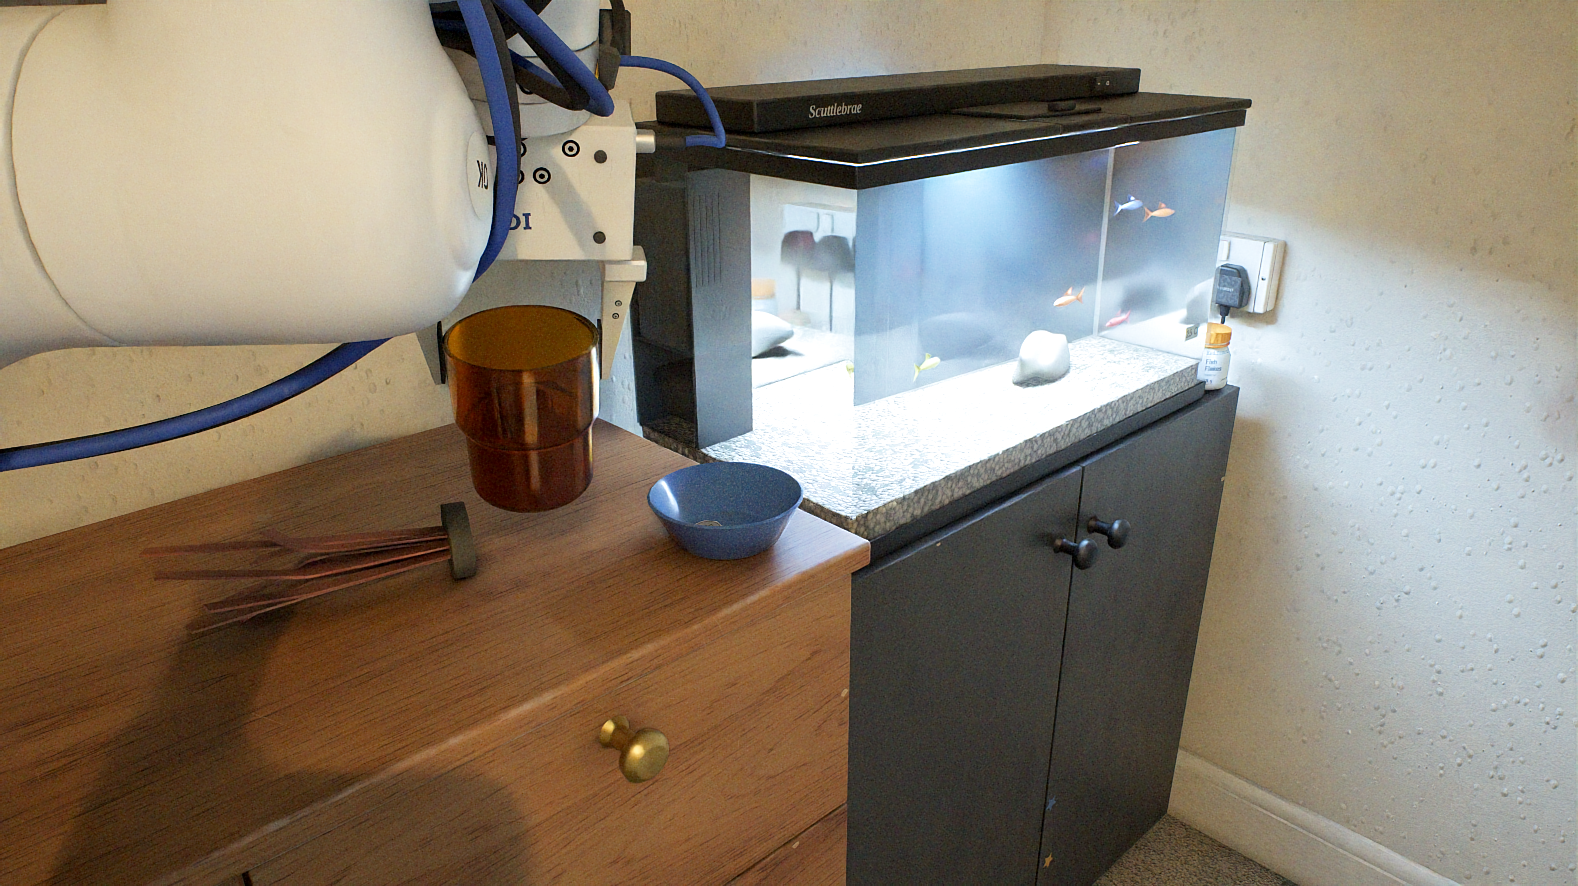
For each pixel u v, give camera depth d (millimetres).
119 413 798
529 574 715
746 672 715
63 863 473
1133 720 1365
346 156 219
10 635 647
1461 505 1216
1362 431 1275
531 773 609
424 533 690
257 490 841
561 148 488
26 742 552
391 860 558
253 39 210
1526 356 1127
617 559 734
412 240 233
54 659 623
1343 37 1171
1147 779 1462
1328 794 1439
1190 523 1310
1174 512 1267
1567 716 1193
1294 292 1289
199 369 829
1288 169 1254
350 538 675
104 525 785
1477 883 1321
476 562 731
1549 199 1073
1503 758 1257
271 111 215
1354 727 1386
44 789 519
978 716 1076
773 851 800
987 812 1152
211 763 537
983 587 1010
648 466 879
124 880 464
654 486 758
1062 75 1089
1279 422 1348
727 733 719
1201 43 1288
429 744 551
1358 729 1382
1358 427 1278
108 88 216
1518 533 1180
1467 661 1258
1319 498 1337
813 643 757
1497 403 1160
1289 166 1253
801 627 742
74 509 795
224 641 641
